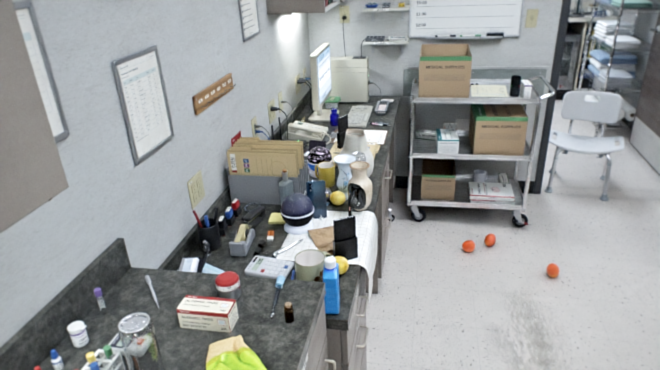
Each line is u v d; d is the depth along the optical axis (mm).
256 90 2535
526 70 3389
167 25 1656
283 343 1166
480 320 2543
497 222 3407
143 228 1569
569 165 4191
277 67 2865
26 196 715
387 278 2894
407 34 3432
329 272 1454
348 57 3423
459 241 3214
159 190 1653
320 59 2982
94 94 1311
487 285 2796
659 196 3638
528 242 3169
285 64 3020
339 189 2185
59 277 1214
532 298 2679
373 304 2691
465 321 2541
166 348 1168
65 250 1230
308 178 2287
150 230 1610
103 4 1330
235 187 2169
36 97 725
